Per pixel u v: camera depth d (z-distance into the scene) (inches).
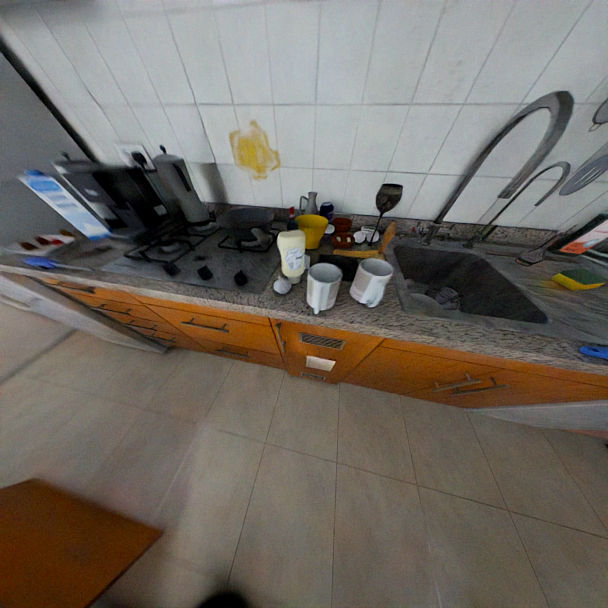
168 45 17.07
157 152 25.25
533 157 11.70
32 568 18.91
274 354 31.28
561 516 28.21
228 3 14.61
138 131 23.58
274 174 24.45
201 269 16.35
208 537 26.24
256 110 19.54
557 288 17.75
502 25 13.07
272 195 26.90
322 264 13.95
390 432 35.90
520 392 22.02
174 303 21.48
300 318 15.05
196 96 19.62
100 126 24.02
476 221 24.07
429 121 17.61
